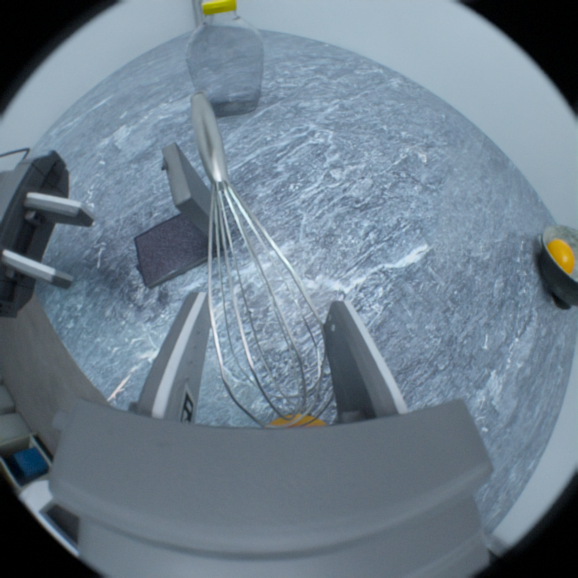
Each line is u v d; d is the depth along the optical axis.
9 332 0.808
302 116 0.272
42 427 0.727
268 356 0.212
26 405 0.732
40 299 0.197
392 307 0.228
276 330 0.216
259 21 0.334
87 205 0.227
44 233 0.098
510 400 0.217
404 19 0.187
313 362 0.213
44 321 0.876
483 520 0.168
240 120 0.264
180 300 0.215
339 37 0.321
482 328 0.233
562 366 0.237
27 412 0.721
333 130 0.270
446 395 0.214
